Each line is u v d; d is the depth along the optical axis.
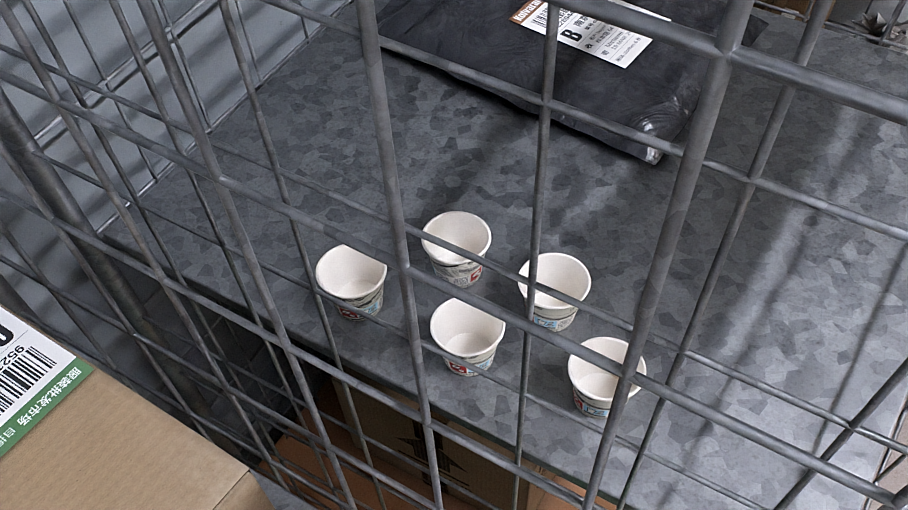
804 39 0.287
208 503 0.514
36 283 1.010
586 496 0.409
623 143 0.929
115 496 0.519
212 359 0.600
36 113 0.888
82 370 0.566
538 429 0.767
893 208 0.893
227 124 0.994
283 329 0.467
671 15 1.009
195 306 0.883
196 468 0.527
